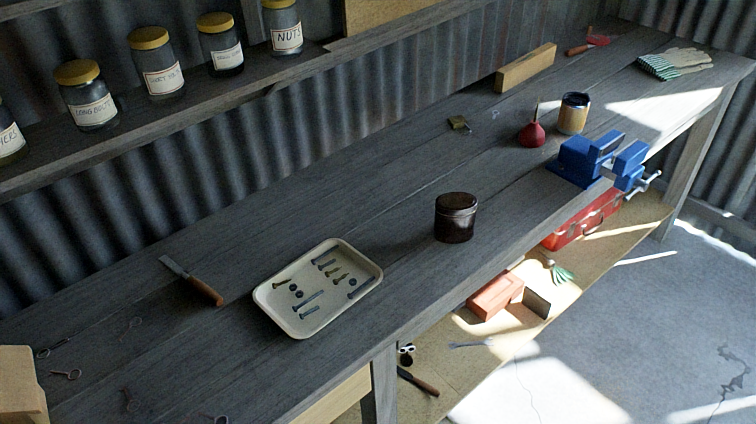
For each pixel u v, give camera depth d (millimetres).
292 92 1449
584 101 1584
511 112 1733
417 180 1490
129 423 989
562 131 1628
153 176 1314
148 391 1037
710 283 2317
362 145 1625
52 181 1110
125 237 1335
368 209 1408
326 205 1426
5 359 930
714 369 2012
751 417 1870
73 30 1032
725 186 2349
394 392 1337
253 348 1102
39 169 920
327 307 1171
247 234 1354
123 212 1310
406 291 1199
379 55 1594
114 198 1272
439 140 1630
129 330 1147
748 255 2430
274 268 1265
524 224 1345
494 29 1891
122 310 1188
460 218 1250
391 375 1275
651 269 2388
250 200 1453
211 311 1177
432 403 1722
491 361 1828
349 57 1469
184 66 1227
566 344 2117
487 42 1913
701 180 2412
